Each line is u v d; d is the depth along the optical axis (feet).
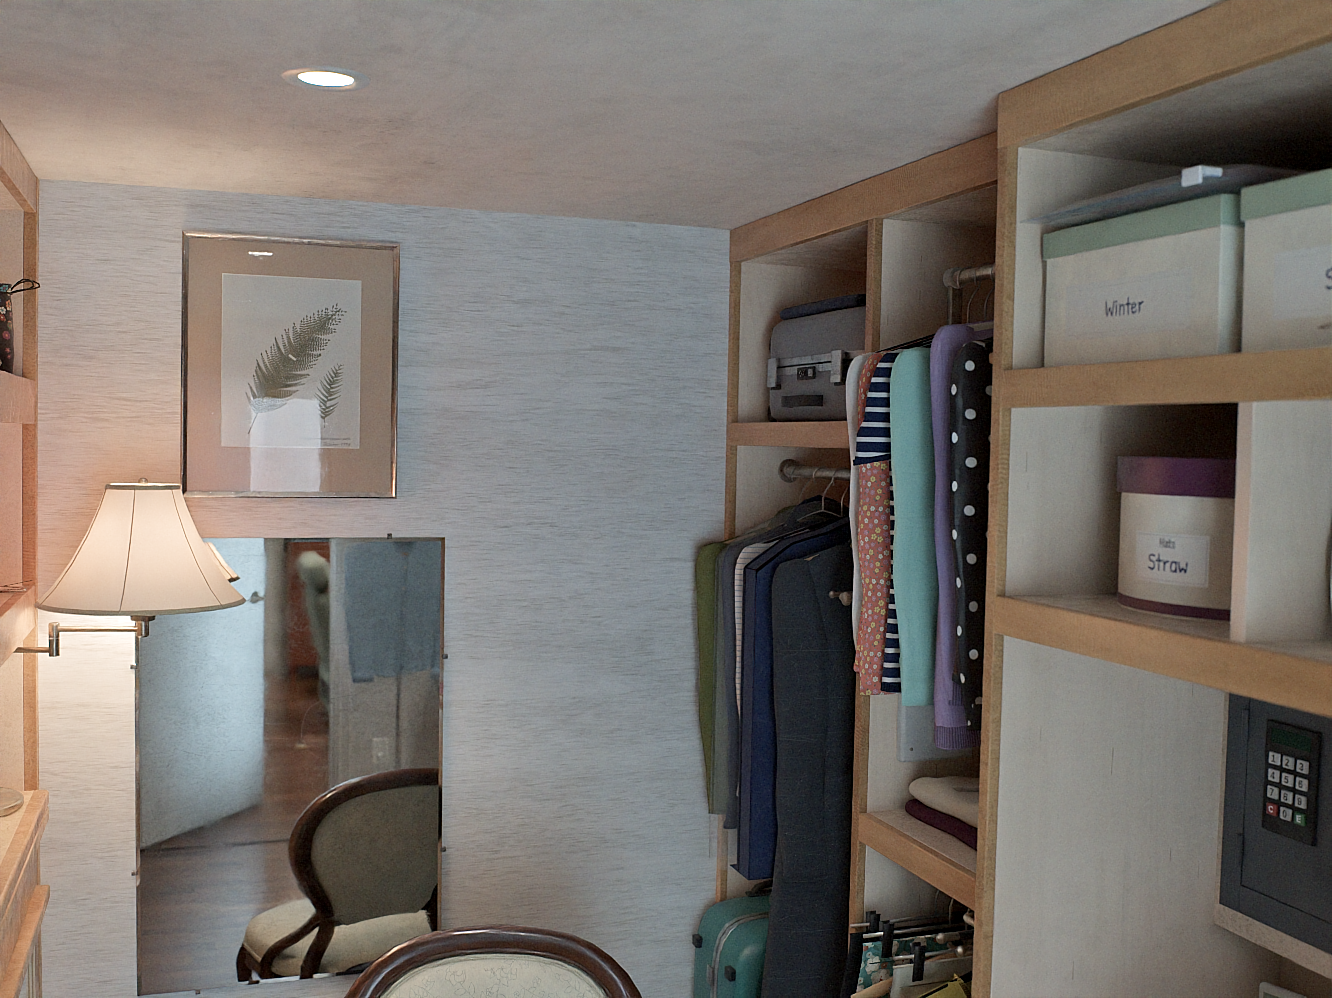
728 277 9.743
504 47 5.278
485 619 9.255
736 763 9.114
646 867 9.745
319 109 6.338
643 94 5.965
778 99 6.003
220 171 7.885
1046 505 5.888
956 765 8.018
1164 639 4.786
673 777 9.783
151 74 5.741
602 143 6.977
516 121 6.522
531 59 5.441
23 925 7.557
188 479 8.503
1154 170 6.003
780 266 9.786
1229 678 4.478
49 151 7.362
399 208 8.924
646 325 9.549
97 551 7.517
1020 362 5.808
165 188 8.421
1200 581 5.070
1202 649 4.602
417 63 5.525
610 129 6.656
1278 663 4.271
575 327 9.373
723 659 9.439
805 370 8.716
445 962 7.354
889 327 7.725
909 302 7.761
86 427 8.332
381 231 8.891
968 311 7.586
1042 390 5.493
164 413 8.485
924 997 7.068
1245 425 4.512
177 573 7.568
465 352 9.120
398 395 8.981
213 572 7.821
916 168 7.194
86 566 7.493
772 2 4.670
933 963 7.283
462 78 5.749
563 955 7.433
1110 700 6.056
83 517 8.351
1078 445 5.931
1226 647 4.492
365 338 8.837
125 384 8.398
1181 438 6.122
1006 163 5.742
